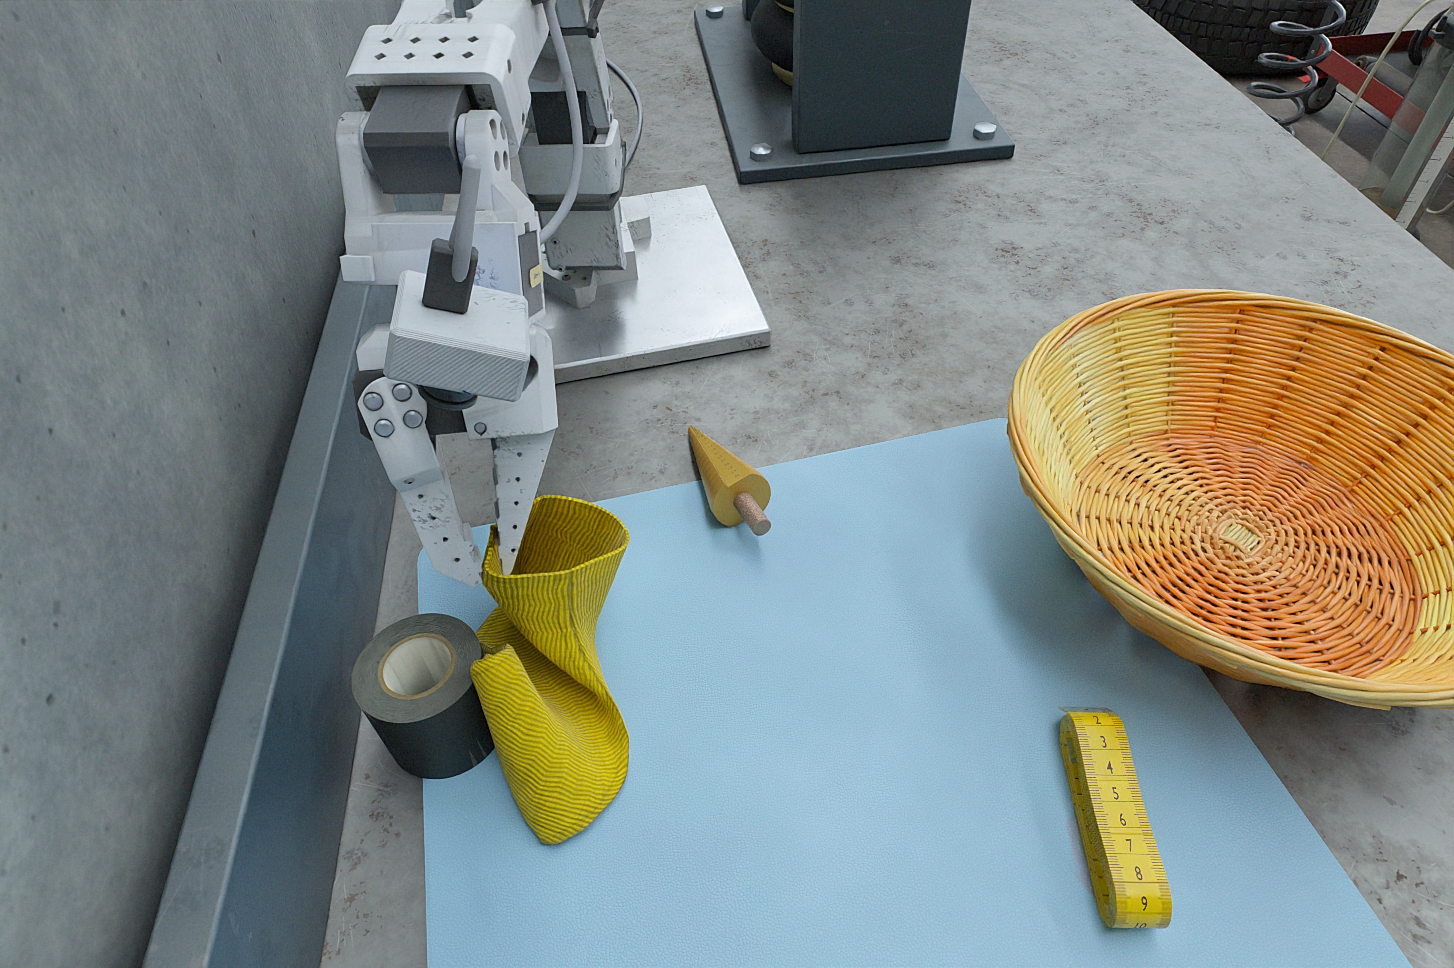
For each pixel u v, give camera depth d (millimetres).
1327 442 474
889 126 704
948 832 355
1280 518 449
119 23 332
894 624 421
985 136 718
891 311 590
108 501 292
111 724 280
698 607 432
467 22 335
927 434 506
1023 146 734
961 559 446
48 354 271
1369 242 625
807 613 427
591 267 558
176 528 330
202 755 305
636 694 401
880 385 541
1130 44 862
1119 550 442
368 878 354
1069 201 675
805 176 709
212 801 293
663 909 339
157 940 265
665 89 830
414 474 320
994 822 357
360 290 488
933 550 450
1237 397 488
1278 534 443
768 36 762
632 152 742
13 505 249
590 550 404
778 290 611
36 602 254
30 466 258
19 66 274
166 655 314
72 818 258
